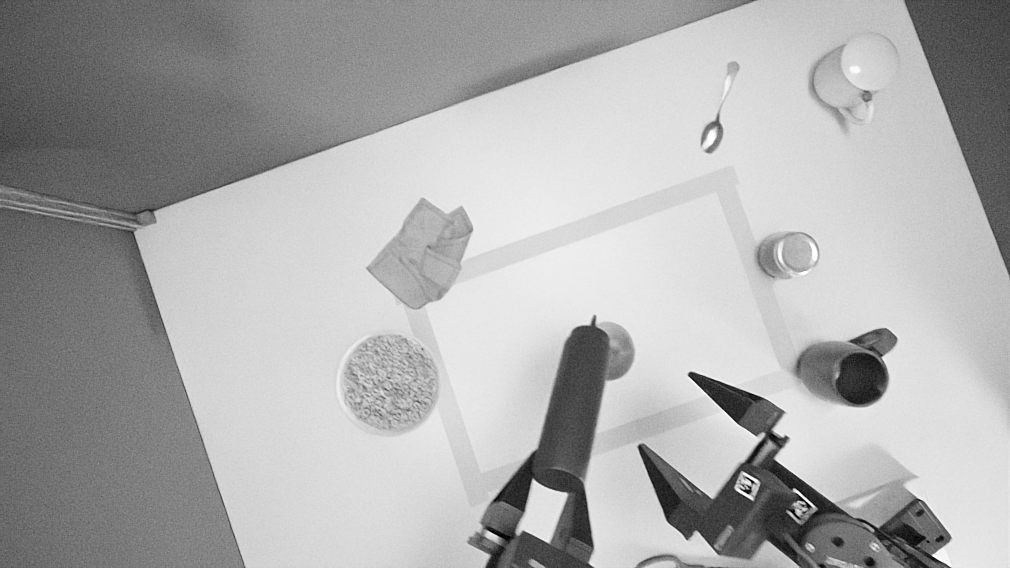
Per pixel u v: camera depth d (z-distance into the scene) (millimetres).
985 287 926
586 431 607
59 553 601
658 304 925
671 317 924
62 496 628
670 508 564
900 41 939
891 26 940
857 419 919
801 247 852
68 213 763
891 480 916
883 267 927
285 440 917
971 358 923
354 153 932
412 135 933
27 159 634
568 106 935
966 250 928
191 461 871
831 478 916
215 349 921
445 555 911
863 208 930
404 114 901
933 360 922
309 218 929
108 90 560
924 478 916
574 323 924
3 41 447
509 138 933
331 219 929
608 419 919
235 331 922
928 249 928
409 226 916
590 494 915
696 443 918
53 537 601
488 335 923
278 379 920
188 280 925
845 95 872
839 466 917
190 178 850
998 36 811
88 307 768
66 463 648
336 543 912
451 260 908
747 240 928
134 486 738
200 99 638
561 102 935
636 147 933
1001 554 913
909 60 938
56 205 751
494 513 544
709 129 924
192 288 925
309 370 921
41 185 705
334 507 914
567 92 936
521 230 928
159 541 748
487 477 915
